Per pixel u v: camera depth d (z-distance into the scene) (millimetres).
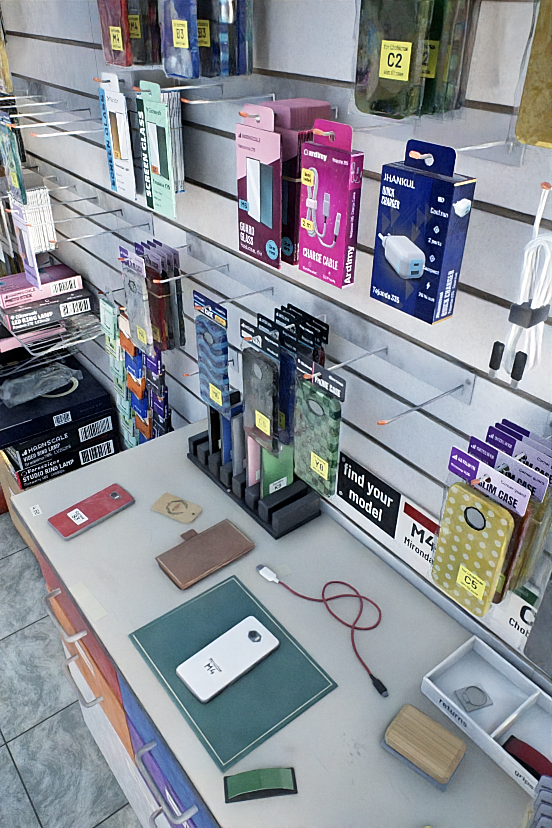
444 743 807
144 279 1202
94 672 1240
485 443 706
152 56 987
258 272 1115
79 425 1920
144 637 972
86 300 1764
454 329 815
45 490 1258
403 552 1063
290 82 893
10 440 1815
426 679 884
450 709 860
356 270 922
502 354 591
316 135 706
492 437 738
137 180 1128
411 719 833
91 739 1717
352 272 745
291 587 1058
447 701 860
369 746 838
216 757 821
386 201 638
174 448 1373
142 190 1125
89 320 1747
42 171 1797
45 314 1718
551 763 801
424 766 793
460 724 854
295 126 782
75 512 1193
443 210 588
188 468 1316
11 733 1730
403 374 917
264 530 1168
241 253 1144
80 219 1700
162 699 892
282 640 968
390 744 822
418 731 820
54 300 1736
